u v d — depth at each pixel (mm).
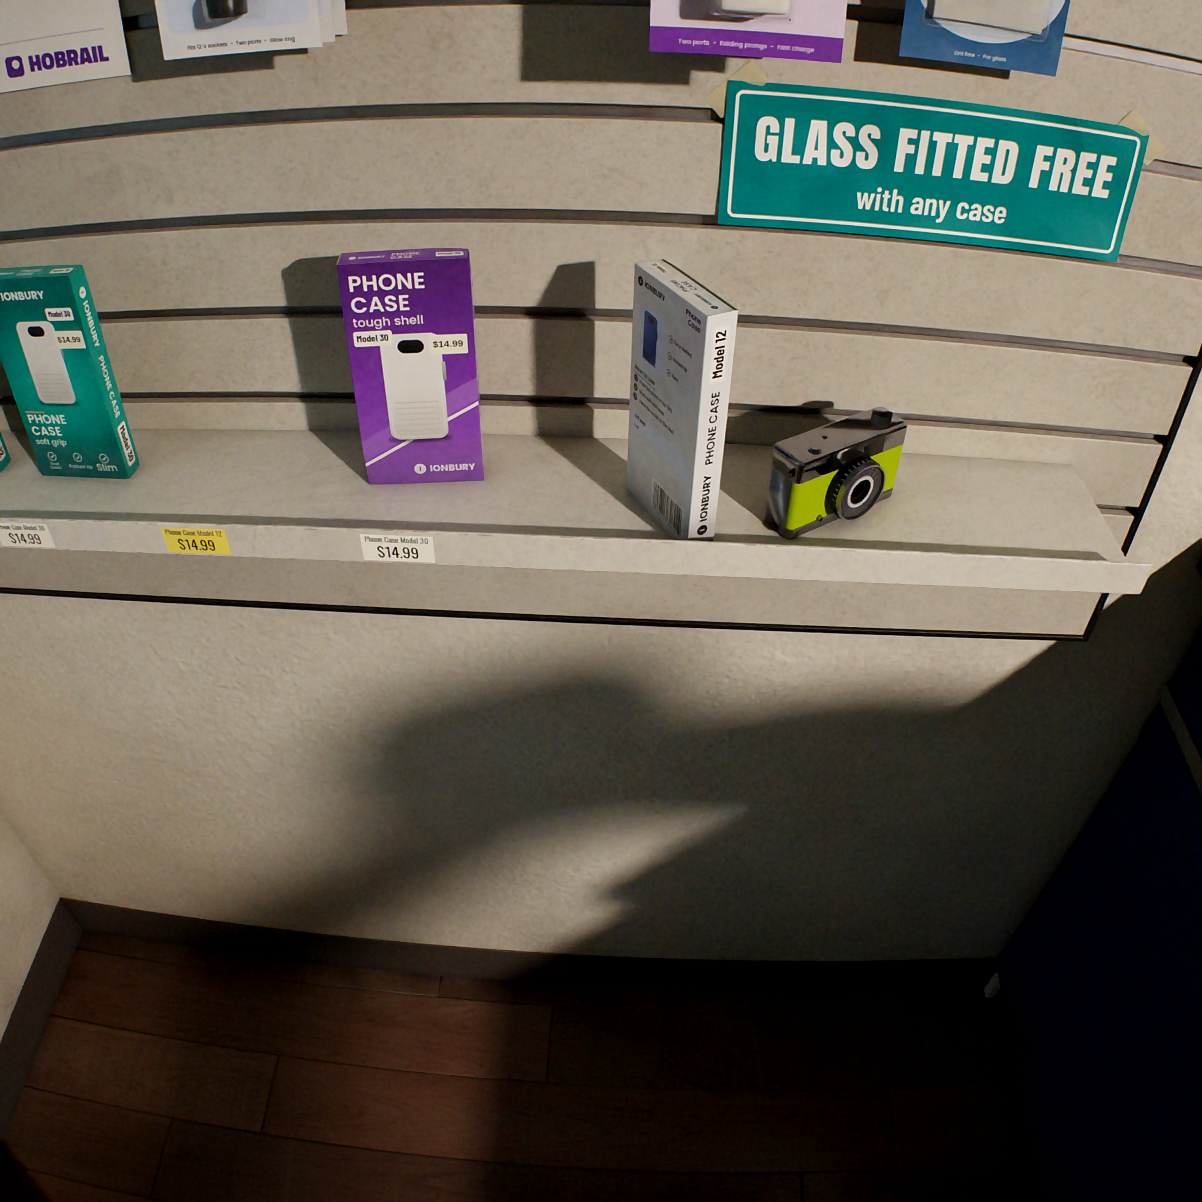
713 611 870
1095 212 603
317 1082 1279
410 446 683
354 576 865
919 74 557
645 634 920
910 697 961
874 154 594
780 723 995
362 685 989
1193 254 616
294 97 587
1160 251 618
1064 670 927
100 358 648
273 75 576
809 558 622
